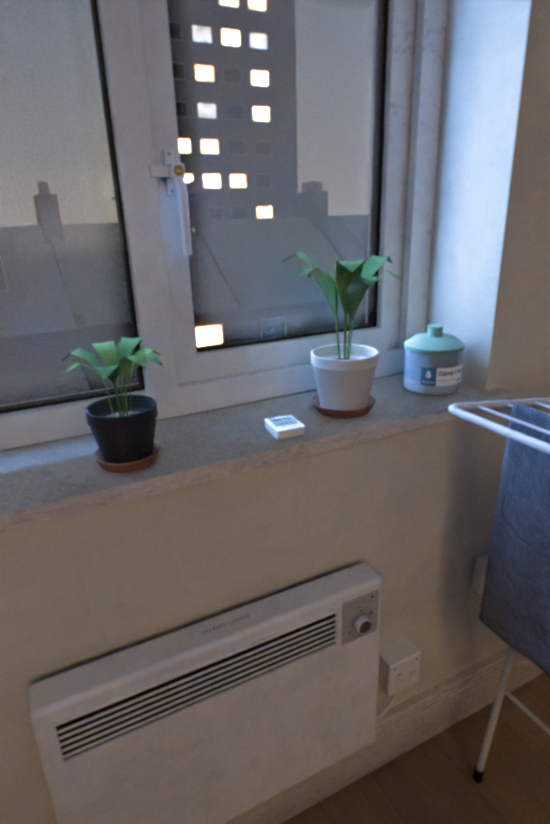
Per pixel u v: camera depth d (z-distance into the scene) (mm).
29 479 756
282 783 1013
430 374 1023
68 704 740
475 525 1185
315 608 908
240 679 872
